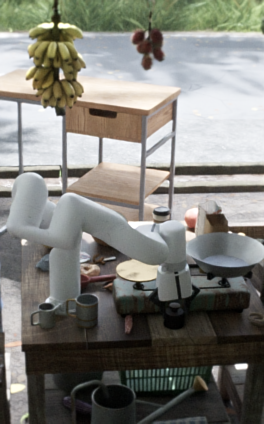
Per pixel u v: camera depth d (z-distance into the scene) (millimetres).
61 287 2382
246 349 2350
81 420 2811
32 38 2812
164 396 2958
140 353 2309
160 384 2941
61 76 4545
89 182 4400
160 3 11790
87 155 6055
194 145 6349
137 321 2384
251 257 2456
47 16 11510
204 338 2318
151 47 2804
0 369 2507
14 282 4300
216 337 2327
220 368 3318
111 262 2743
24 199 2031
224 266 2305
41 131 6592
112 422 2589
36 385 2335
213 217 2820
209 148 6290
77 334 2307
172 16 11299
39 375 2321
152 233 2159
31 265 2705
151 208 4647
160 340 2302
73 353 2281
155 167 5862
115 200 4209
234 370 3231
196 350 2328
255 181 5671
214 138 6536
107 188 4323
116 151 6160
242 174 5959
